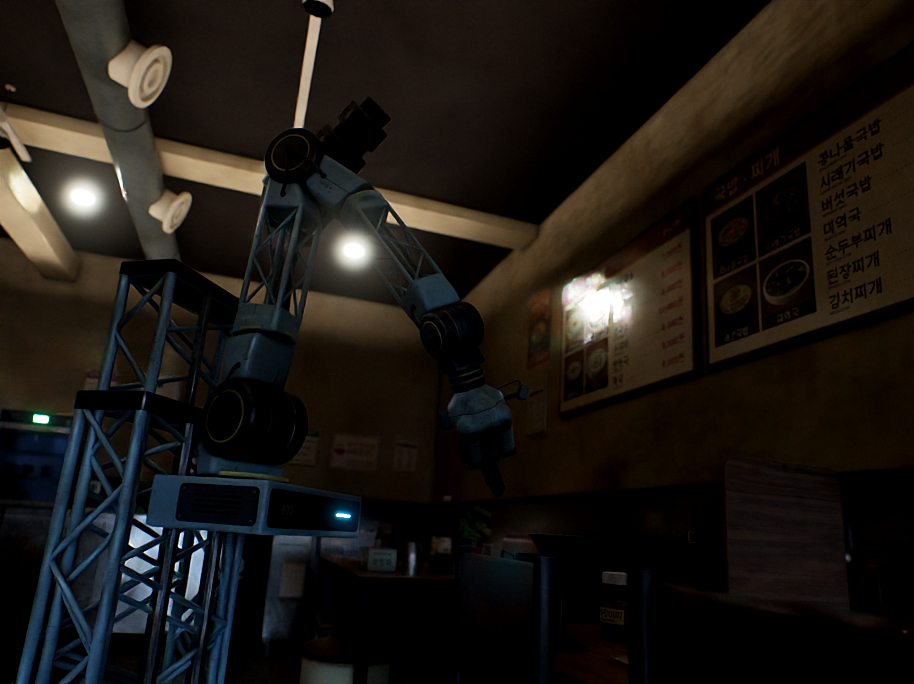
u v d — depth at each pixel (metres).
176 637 1.197
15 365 4.558
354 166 1.402
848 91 1.843
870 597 1.494
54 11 2.515
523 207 3.781
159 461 4.741
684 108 2.654
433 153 3.298
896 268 1.623
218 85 2.879
